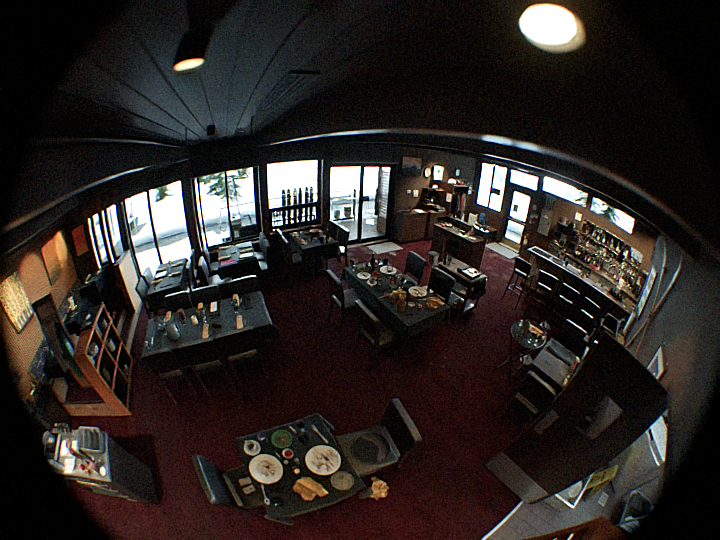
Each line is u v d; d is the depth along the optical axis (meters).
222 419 2.227
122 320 2.896
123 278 2.969
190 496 1.113
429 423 2.486
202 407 2.287
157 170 2.934
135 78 0.219
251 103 1.253
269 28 0.321
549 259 4.352
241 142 4.027
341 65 0.718
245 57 0.481
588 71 0.194
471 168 7.880
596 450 0.721
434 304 3.315
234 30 0.271
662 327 0.705
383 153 5.784
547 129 0.440
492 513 1.265
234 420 2.263
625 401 0.623
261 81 0.809
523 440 1.449
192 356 2.175
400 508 1.531
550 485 1.025
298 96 1.262
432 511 1.461
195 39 0.203
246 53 0.450
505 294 5.051
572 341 2.623
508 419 2.394
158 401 2.088
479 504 1.427
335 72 0.812
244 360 2.642
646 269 3.031
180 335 2.388
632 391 0.587
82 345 1.095
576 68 0.223
